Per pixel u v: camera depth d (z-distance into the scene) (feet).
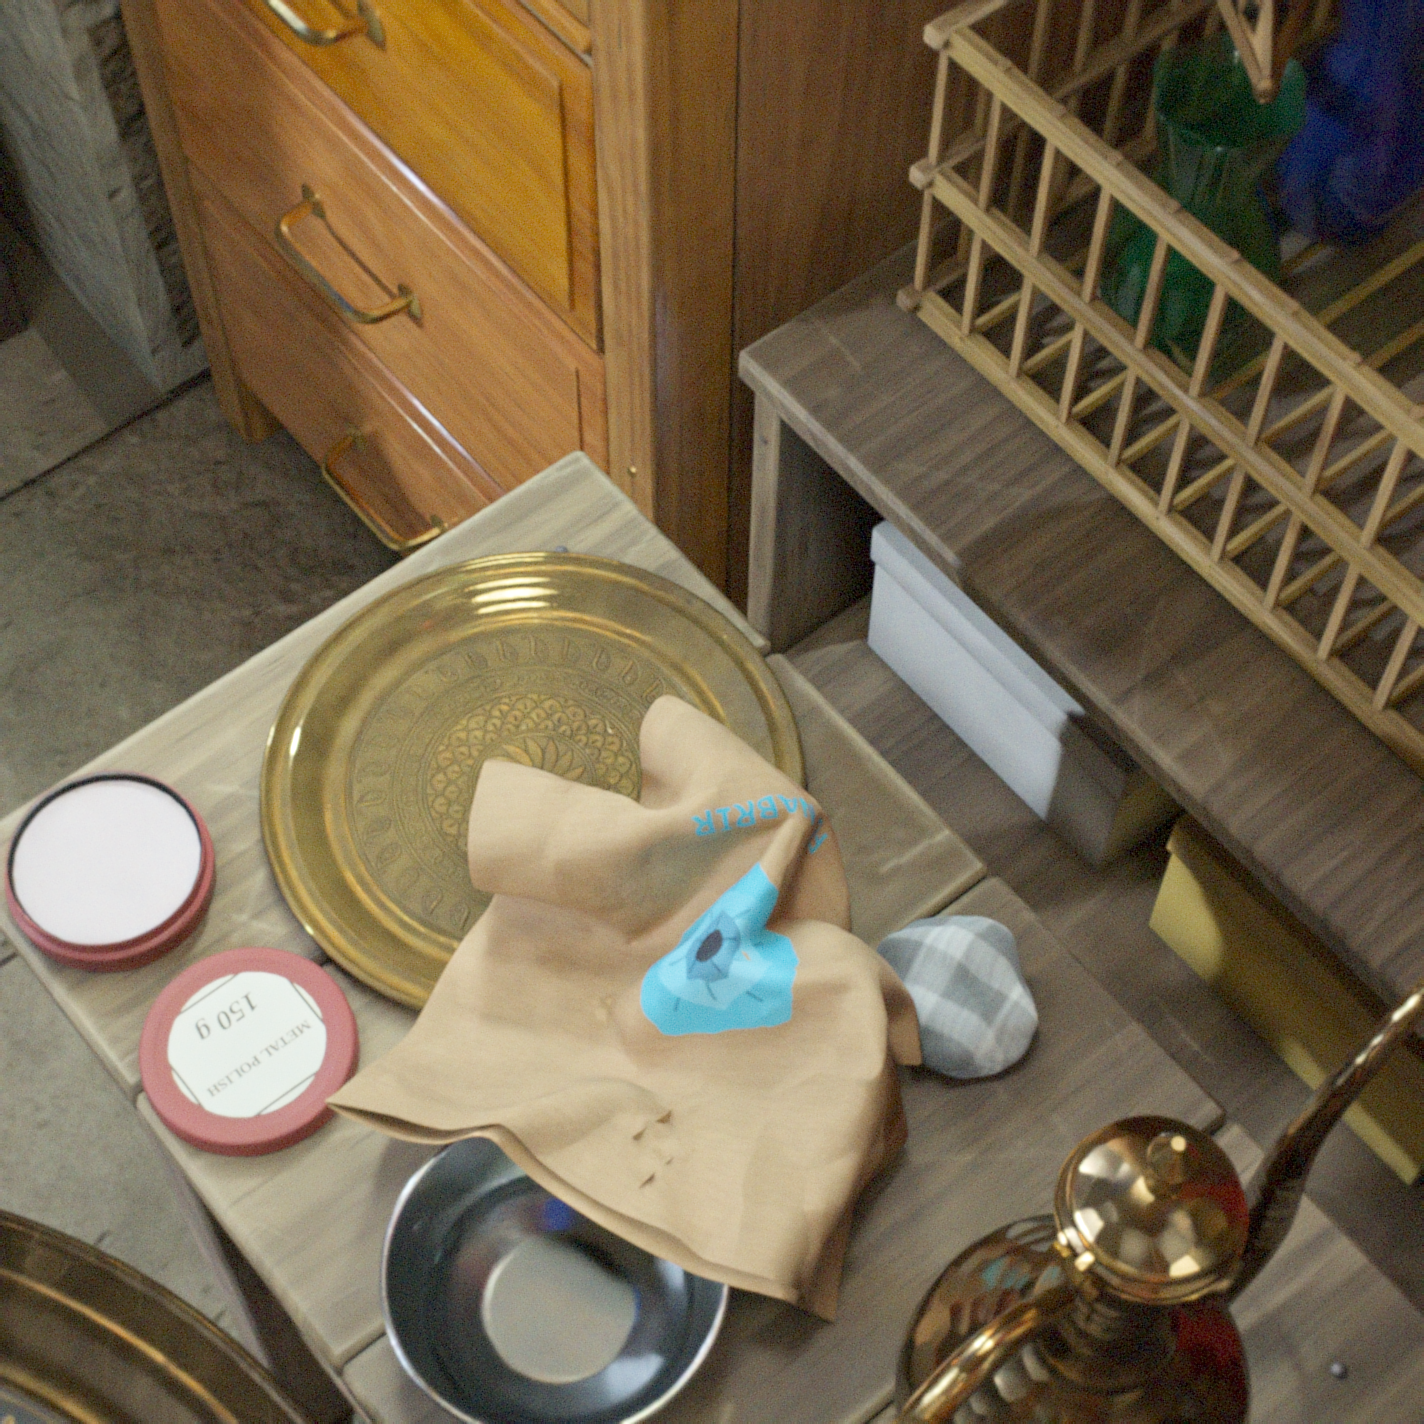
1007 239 4.086
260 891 3.451
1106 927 4.890
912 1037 3.246
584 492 3.780
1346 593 3.894
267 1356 4.996
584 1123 3.084
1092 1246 2.316
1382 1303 3.178
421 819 3.499
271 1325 4.885
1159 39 4.324
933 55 4.330
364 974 3.357
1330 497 4.266
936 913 3.456
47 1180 5.799
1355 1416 3.108
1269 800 3.979
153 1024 3.316
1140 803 4.799
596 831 3.240
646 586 3.668
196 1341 3.333
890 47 4.227
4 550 6.649
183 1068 3.287
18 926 3.423
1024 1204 3.239
